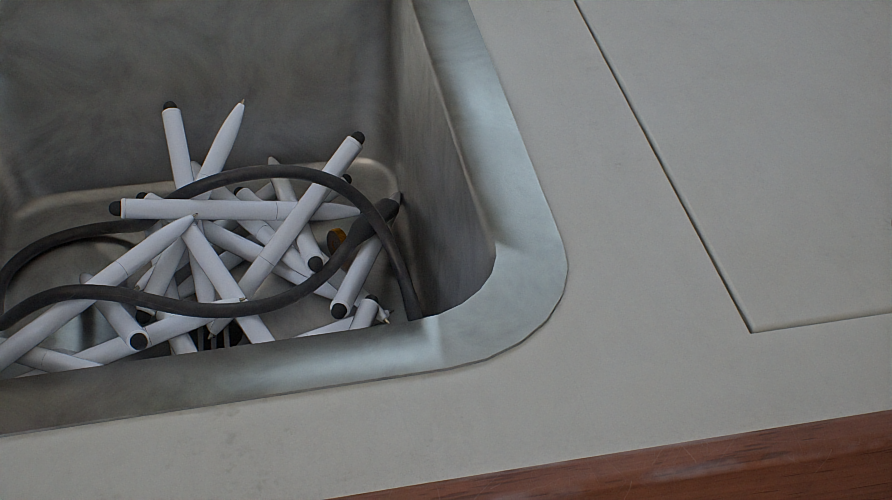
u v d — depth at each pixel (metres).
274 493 0.386
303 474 0.392
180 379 0.424
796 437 0.376
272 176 0.627
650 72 0.571
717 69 0.572
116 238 0.699
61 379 0.425
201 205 0.628
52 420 0.410
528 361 0.428
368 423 0.408
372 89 0.715
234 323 0.650
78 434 0.407
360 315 0.612
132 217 0.617
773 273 0.461
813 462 0.375
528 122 0.542
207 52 0.688
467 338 0.436
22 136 0.697
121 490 0.389
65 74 0.680
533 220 0.486
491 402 0.414
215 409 0.414
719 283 0.457
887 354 0.427
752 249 0.472
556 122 0.541
